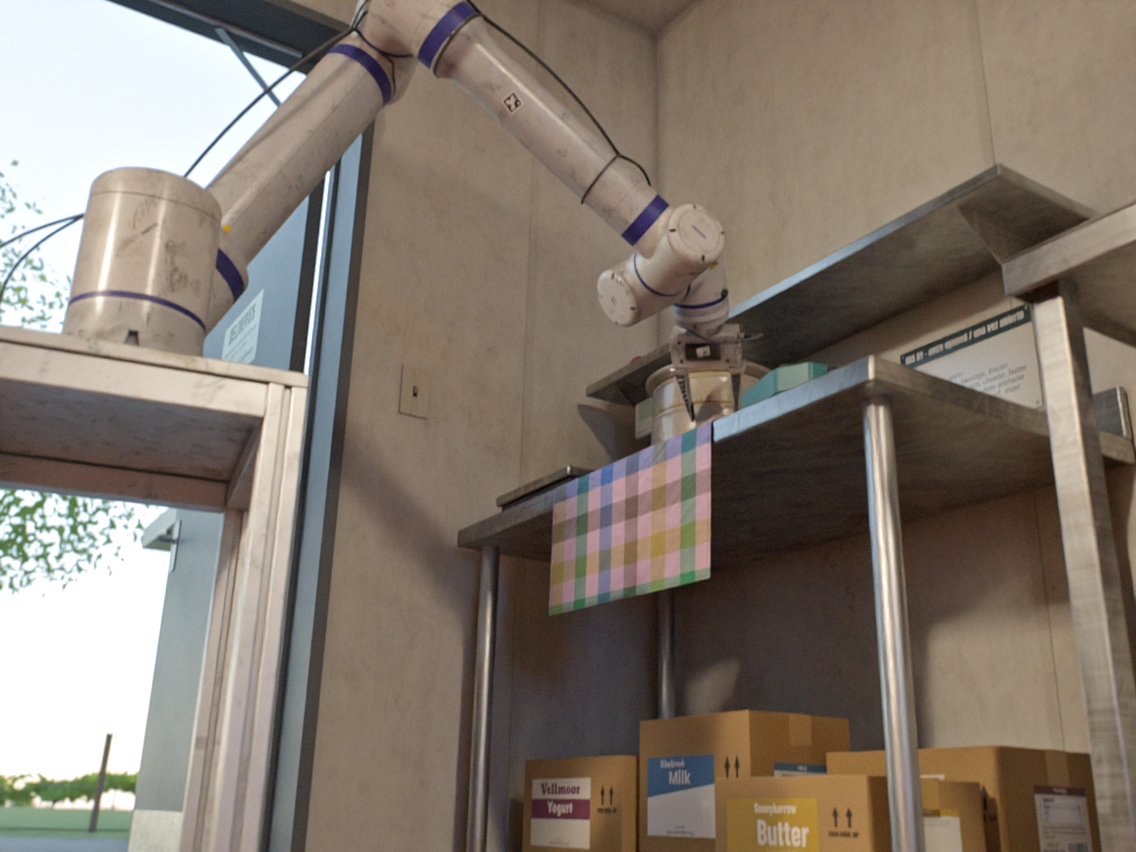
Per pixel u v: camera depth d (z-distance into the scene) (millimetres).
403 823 2249
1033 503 1894
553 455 2695
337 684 2252
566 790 2122
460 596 2456
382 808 2233
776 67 2769
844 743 1851
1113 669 1088
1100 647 1101
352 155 2659
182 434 1308
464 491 2533
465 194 2763
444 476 2516
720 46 3004
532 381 2721
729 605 2517
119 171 1306
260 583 1077
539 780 2204
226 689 1405
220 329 3283
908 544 2111
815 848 1440
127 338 1242
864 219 2391
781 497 1977
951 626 1990
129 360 1096
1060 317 1216
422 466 2492
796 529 2186
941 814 1445
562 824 2110
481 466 2576
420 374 2546
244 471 1312
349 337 2463
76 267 1292
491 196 2806
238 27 2671
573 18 3139
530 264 2813
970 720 1918
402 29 1643
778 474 1849
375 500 2407
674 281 1705
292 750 2199
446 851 2282
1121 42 1929
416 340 2572
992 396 1585
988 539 1960
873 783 1398
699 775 1842
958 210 1860
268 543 1099
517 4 3035
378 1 1636
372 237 2582
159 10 2604
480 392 2630
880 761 1695
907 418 1581
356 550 2352
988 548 1956
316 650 2233
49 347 1071
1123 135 1889
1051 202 1829
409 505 2448
